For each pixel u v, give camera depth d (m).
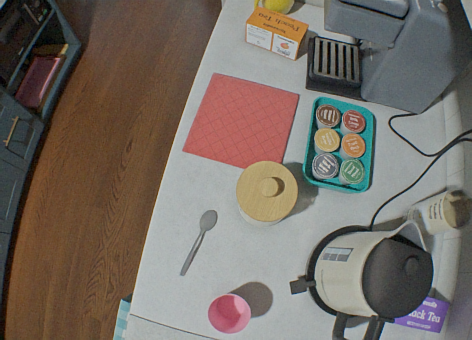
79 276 1.408
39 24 1.243
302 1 0.742
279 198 0.484
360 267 0.363
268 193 0.460
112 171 1.565
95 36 1.837
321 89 0.648
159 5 1.901
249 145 0.619
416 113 0.635
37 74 1.612
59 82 1.602
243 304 0.539
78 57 1.789
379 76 0.547
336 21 0.437
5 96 1.141
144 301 0.541
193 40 1.797
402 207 0.590
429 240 0.569
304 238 0.576
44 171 1.566
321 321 0.531
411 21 0.385
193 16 1.859
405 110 0.637
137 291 0.546
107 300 1.379
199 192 0.600
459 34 0.363
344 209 0.590
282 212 0.478
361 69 0.648
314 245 0.572
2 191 1.265
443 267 0.536
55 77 1.594
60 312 1.347
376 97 0.618
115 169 1.568
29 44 1.236
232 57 0.687
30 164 1.570
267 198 0.484
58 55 1.612
